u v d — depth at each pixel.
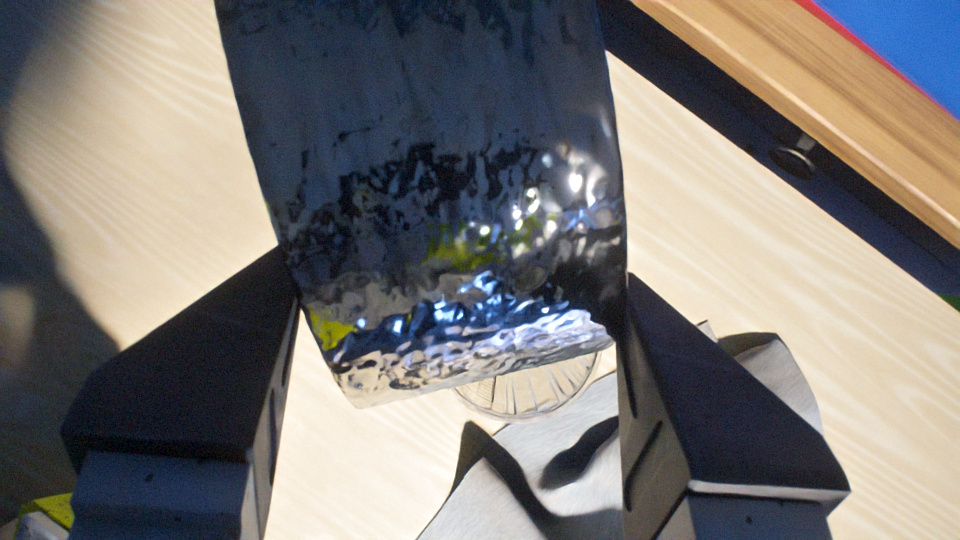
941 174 0.382
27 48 0.355
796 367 0.363
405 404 0.368
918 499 0.372
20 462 0.369
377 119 0.117
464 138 0.119
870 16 0.368
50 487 0.370
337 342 0.135
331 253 0.123
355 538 0.373
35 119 0.358
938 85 0.370
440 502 0.371
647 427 0.138
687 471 0.119
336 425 0.369
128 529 0.105
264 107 0.115
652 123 0.359
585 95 0.119
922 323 0.366
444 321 0.136
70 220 0.361
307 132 0.116
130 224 0.361
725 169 0.361
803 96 0.379
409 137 0.118
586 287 0.138
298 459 0.370
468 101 0.118
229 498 0.106
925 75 0.370
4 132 0.358
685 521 0.118
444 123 0.118
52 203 0.361
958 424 0.370
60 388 0.367
